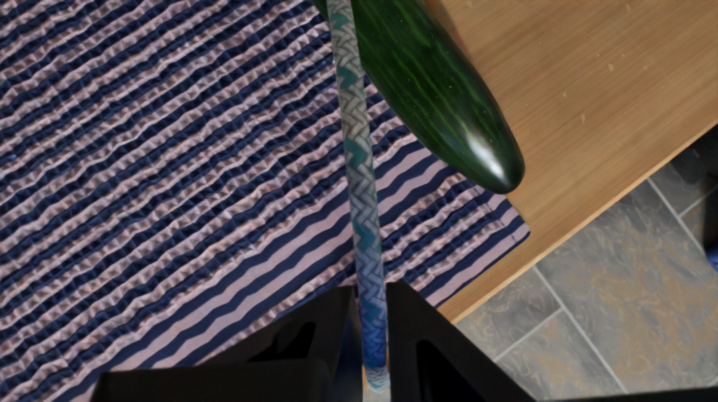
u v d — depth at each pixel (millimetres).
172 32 274
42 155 265
